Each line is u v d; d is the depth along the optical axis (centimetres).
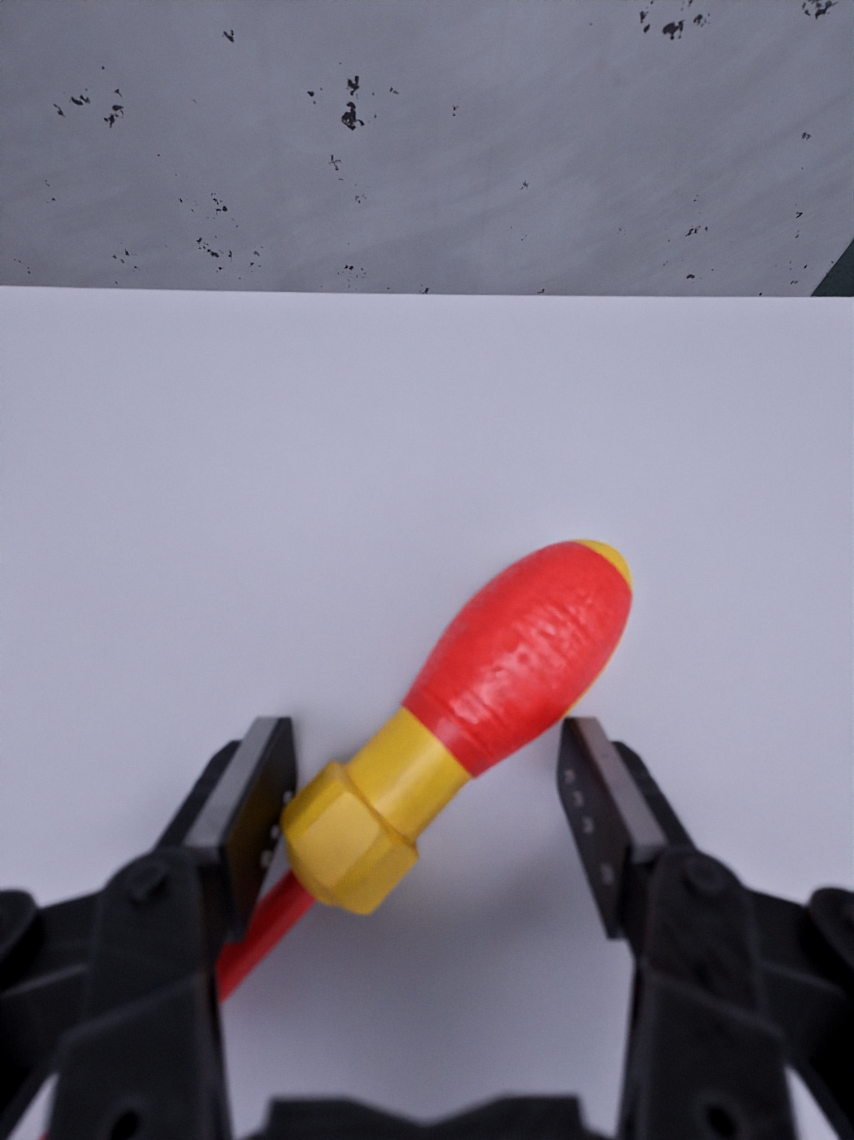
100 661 13.1
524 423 16.9
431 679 10.5
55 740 12.3
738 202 27.6
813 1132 9.7
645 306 19.5
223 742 12.4
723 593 14.4
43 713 12.5
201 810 8.8
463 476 15.9
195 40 21.8
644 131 24.7
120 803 11.7
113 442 16.1
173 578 14.2
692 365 18.2
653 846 7.7
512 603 10.4
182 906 6.6
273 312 18.8
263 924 9.5
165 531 14.8
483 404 17.2
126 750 12.2
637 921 7.7
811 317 19.4
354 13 21.1
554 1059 10.0
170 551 14.5
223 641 13.4
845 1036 6.4
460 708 9.9
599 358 18.2
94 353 17.7
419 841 11.5
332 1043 10.0
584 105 23.8
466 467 16.0
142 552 14.5
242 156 25.5
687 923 6.4
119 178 26.4
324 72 22.7
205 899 7.3
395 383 17.5
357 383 17.4
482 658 10.1
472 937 10.8
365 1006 10.3
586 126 24.5
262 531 14.9
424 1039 10.1
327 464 16.0
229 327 18.4
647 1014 5.2
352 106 23.8
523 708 10.0
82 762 12.1
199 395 17.0
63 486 15.4
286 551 14.6
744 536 15.2
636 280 31.5
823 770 12.4
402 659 13.3
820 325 19.2
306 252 29.8
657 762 12.4
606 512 15.5
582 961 10.7
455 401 17.2
